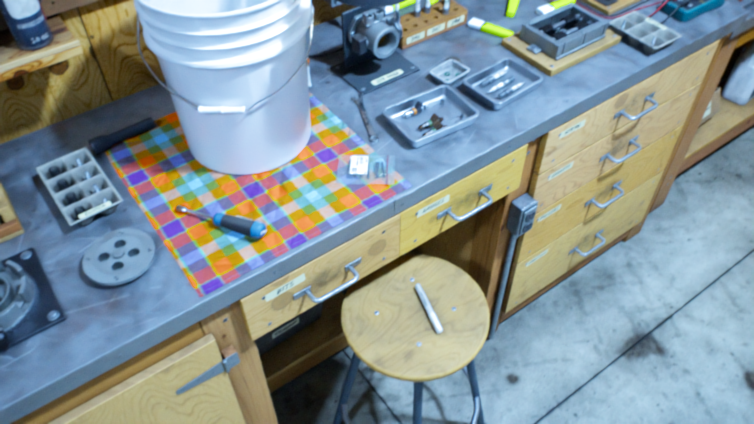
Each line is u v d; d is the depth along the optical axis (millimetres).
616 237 2181
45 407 1038
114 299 1088
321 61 1567
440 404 1919
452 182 1333
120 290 1101
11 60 1143
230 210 1227
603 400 1924
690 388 1948
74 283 1112
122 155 1336
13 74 1155
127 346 1038
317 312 1912
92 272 1103
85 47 1357
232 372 1305
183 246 1166
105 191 1227
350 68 1536
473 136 1372
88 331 1045
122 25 1377
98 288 1104
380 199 1244
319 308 1903
